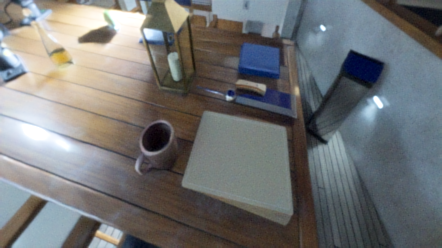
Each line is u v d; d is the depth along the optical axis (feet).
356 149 4.162
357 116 4.159
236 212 1.230
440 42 2.546
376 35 3.690
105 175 1.370
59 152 1.483
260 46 2.560
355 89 3.355
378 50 3.631
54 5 3.509
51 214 2.019
